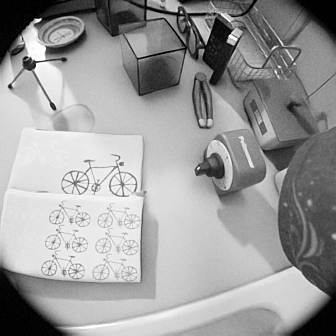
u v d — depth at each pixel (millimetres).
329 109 284
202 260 229
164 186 252
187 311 198
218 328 305
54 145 233
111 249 204
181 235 235
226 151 199
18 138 240
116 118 274
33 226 197
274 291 219
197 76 306
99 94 283
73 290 194
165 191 250
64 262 189
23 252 184
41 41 281
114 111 277
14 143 237
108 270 195
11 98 257
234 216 254
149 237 228
